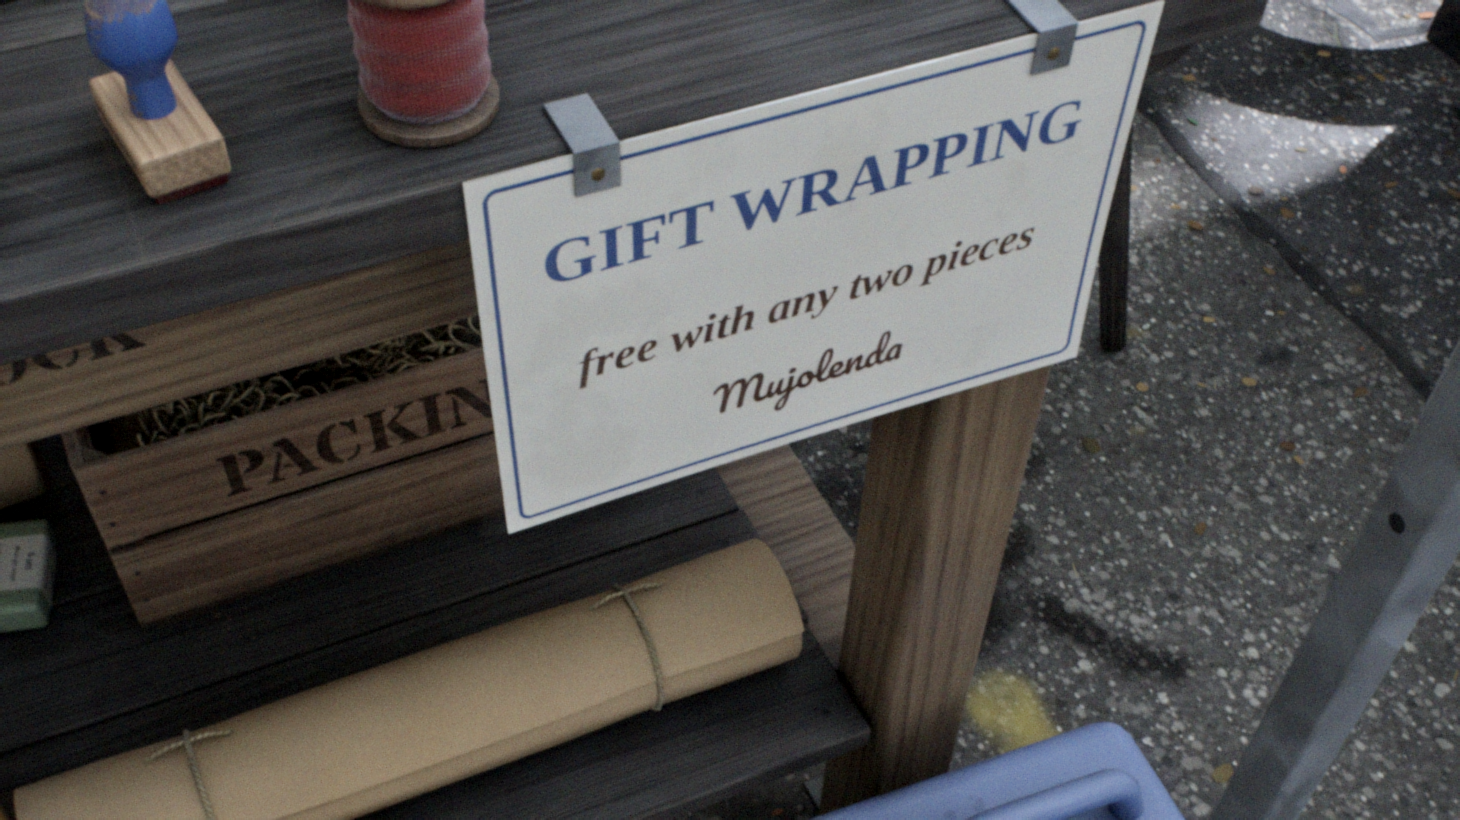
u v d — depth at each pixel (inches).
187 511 41.91
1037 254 28.56
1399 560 21.96
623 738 42.83
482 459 45.16
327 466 42.83
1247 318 67.44
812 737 42.94
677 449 28.38
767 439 29.22
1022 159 26.60
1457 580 58.85
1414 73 78.59
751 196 24.65
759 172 24.35
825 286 26.88
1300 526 60.35
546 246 23.66
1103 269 62.41
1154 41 25.98
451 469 44.93
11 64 23.77
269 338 25.83
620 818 41.32
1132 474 61.85
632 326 25.66
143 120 21.68
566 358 25.57
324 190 22.07
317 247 22.07
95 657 44.20
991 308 29.12
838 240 26.19
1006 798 42.09
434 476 44.85
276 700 43.44
